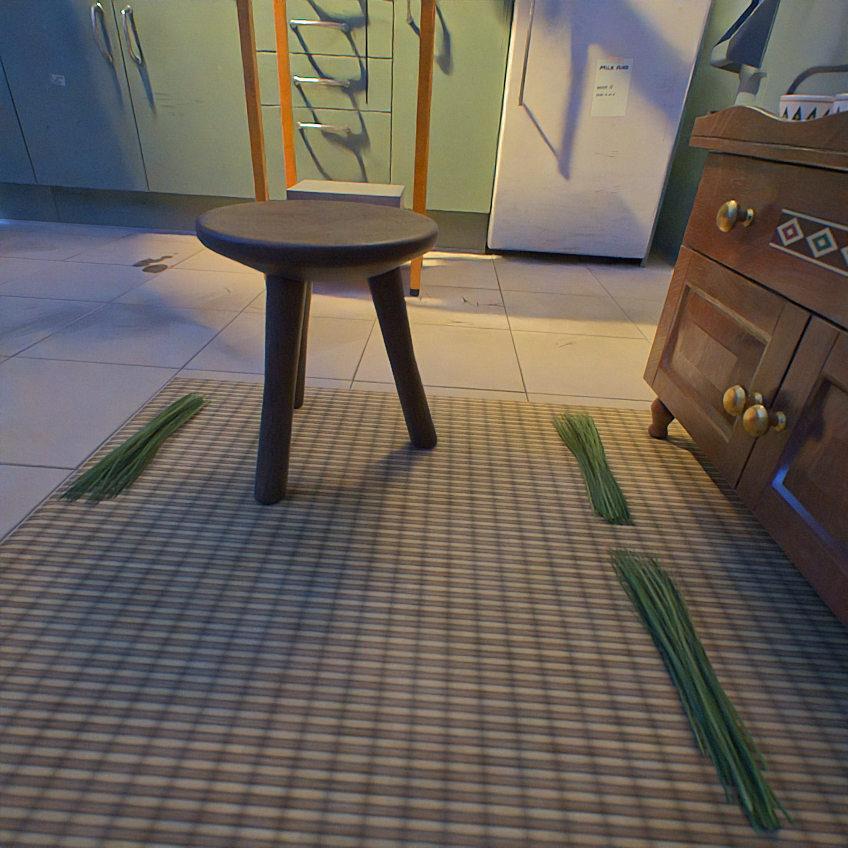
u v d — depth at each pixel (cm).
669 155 169.7
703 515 71.5
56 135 179.6
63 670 47.9
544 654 51.8
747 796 40.7
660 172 172.1
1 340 109.5
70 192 195.0
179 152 180.3
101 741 42.8
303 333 80.5
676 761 43.8
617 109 163.9
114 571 58.0
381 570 60.1
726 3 182.6
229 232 56.2
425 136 128.6
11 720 43.9
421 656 51.0
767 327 57.3
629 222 180.3
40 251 169.2
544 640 53.2
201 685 47.3
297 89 169.2
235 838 37.7
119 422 84.9
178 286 145.9
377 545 63.5
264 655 50.2
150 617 53.2
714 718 45.4
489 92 166.9
